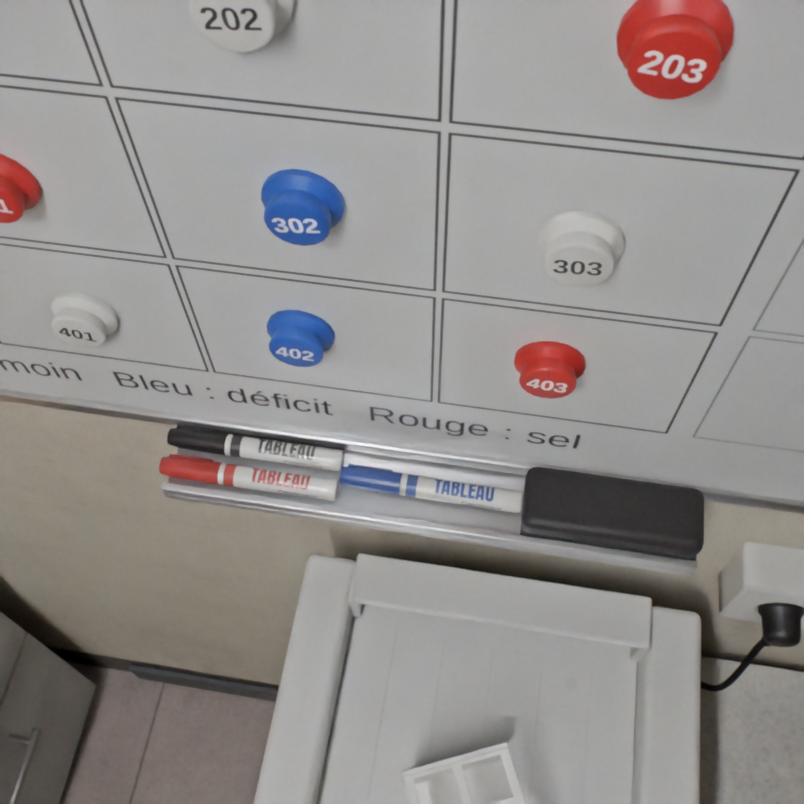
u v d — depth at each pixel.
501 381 0.617
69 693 1.612
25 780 1.486
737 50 0.371
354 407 0.682
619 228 0.468
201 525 1.003
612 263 0.468
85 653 1.706
